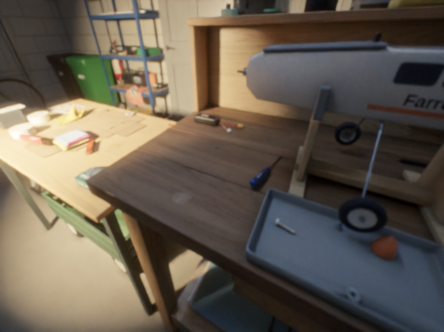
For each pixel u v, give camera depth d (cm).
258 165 48.2
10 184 188.6
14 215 156.5
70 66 303.5
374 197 38.7
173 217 35.2
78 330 95.8
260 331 77.0
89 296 108.0
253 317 80.7
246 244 30.6
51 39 324.2
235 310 82.8
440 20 45.2
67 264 123.0
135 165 49.0
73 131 93.1
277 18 50.9
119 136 95.0
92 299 106.8
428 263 27.5
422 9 38.6
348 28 53.5
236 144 57.2
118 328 96.2
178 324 84.5
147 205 37.7
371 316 21.4
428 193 35.0
